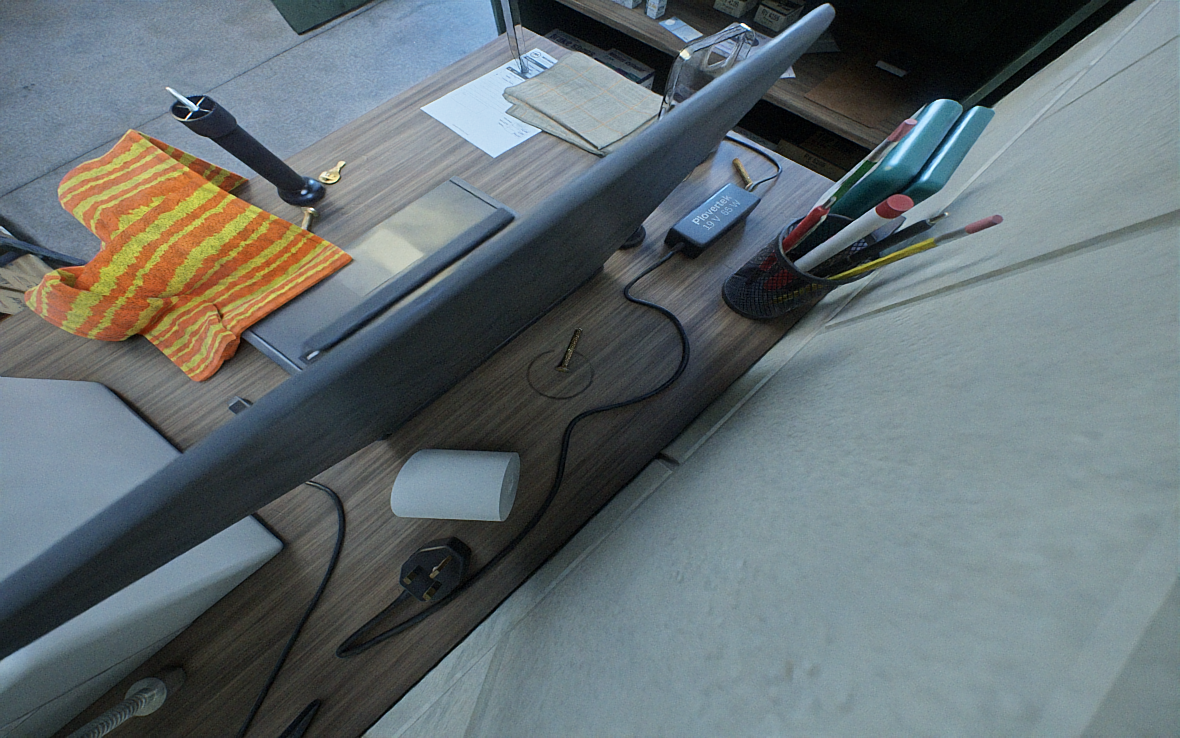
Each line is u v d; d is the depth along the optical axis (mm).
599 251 188
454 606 256
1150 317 83
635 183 95
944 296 170
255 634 251
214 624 252
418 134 376
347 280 310
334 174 359
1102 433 70
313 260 326
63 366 304
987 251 171
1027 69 723
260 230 288
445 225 327
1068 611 53
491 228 68
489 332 163
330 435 109
